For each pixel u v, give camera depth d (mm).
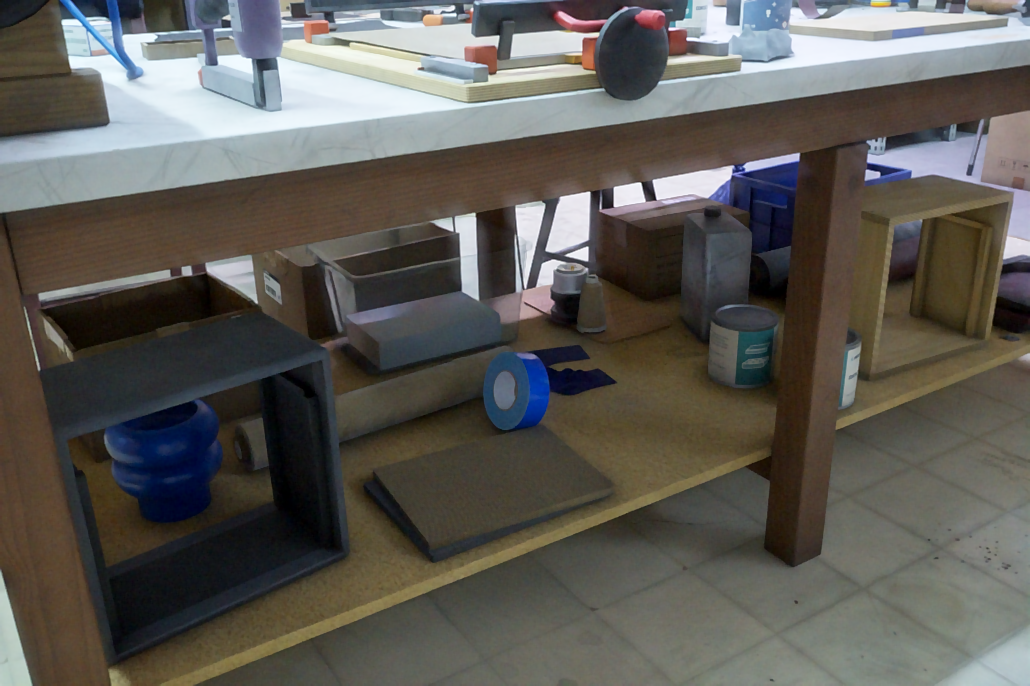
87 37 1451
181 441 1368
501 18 1017
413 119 932
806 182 1413
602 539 1714
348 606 1243
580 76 1033
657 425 1684
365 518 1432
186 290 1873
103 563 1123
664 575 1614
